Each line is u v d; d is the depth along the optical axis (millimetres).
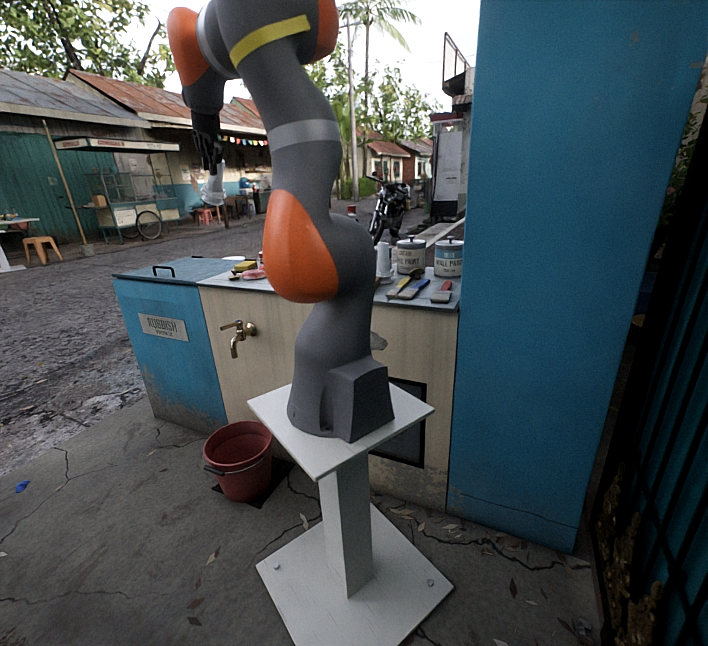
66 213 8481
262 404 896
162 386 1811
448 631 985
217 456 1460
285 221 632
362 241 703
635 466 913
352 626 994
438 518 1302
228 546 1241
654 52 684
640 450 922
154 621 1042
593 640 957
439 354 1096
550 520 1145
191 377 1678
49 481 1561
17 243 7758
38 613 1081
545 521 1154
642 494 875
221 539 1266
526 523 1188
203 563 1190
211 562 1192
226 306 1408
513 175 847
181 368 1685
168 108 10914
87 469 1615
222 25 580
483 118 831
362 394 727
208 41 723
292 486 1471
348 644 957
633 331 2475
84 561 1219
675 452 739
